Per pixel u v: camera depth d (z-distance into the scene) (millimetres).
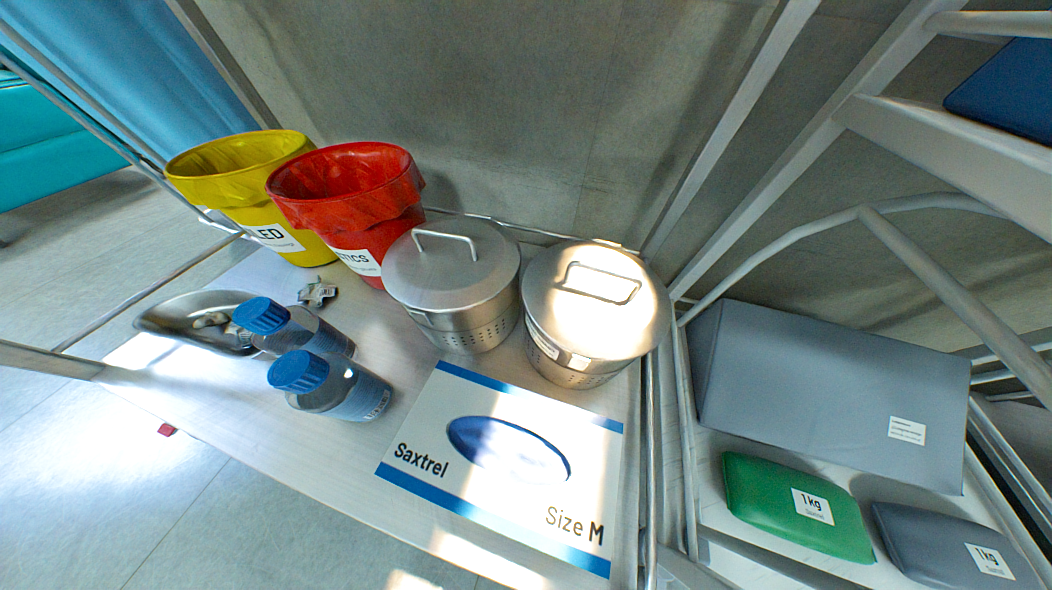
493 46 304
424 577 362
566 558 165
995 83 139
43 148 751
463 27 296
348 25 324
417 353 330
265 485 420
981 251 315
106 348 561
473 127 398
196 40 305
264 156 371
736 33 237
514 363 327
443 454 202
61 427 450
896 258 361
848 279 415
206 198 275
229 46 388
